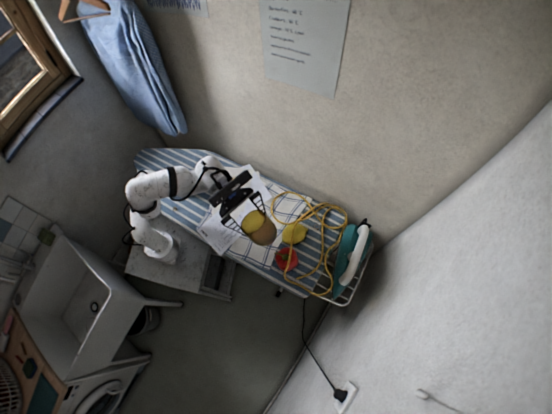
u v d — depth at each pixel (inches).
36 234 32.70
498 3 7.02
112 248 56.87
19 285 30.88
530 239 8.95
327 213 37.55
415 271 23.15
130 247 61.09
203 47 23.15
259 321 63.07
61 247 36.34
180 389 54.72
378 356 20.21
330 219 37.18
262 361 58.87
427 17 10.74
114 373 41.53
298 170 36.69
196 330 61.55
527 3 5.74
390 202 30.69
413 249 26.88
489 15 8.02
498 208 13.16
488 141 15.34
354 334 30.79
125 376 46.91
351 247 33.25
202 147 47.87
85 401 32.04
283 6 15.12
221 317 63.22
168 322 62.00
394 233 36.53
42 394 22.66
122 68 28.20
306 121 26.57
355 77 18.32
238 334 61.56
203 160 24.34
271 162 38.89
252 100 27.94
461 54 11.45
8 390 20.11
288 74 21.68
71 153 34.49
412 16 11.28
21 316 28.79
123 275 65.17
